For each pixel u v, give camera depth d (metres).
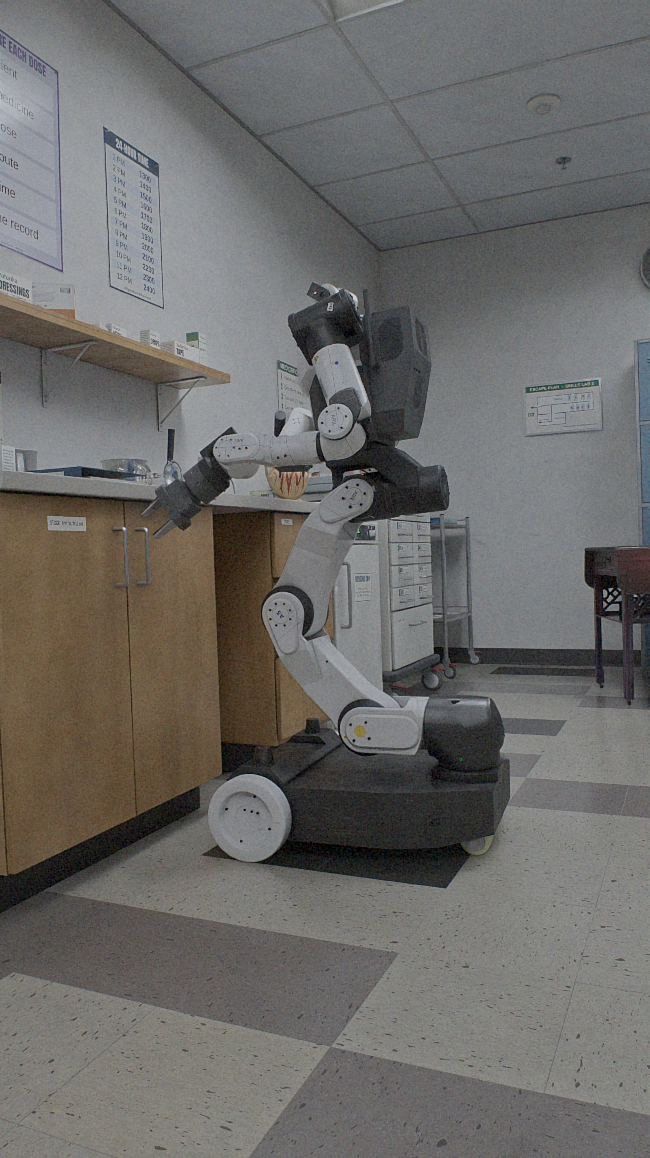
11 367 2.449
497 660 5.190
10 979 1.416
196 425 3.366
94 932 1.593
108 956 1.493
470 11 2.981
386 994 1.335
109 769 1.898
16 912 1.694
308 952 1.488
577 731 3.210
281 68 3.307
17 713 1.643
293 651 2.085
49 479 1.708
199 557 2.262
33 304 2.211
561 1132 0.996
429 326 5.286
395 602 3.736
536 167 4.253
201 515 2.275
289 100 3.548
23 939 1.569
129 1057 1.182
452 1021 1.250
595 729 3.234
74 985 1.391
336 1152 0.977
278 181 4.077
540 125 3.823
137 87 3.031
